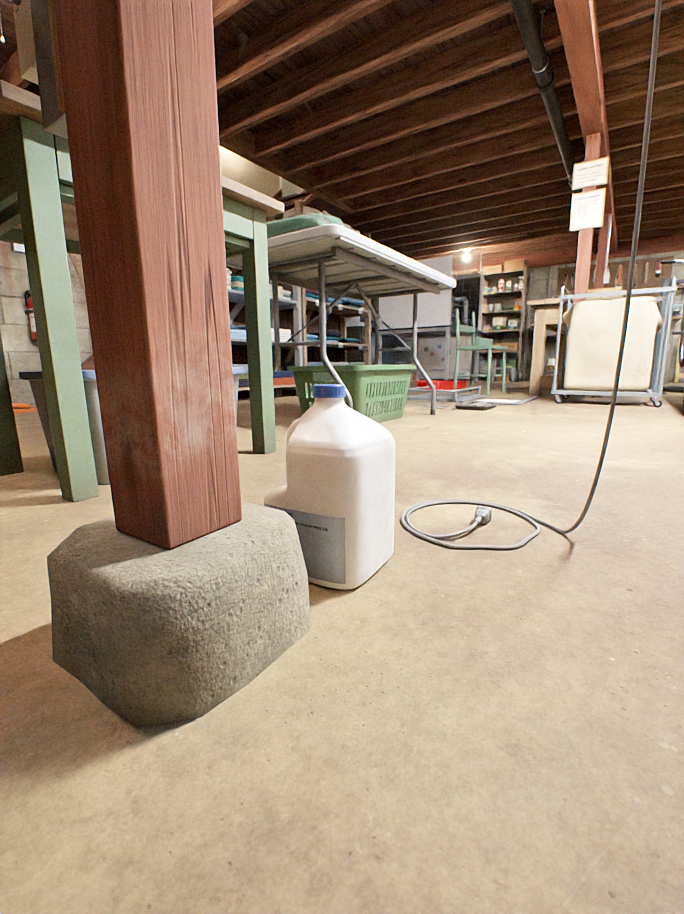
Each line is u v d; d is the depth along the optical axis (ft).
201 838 0.804
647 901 0.686
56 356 2.716
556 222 17.964
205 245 1.175
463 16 7.124
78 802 0.871
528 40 6.965
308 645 1.384
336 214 15.648
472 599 1.642
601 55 8.158
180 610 1.036
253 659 1.226
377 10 7.518
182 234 1.112
